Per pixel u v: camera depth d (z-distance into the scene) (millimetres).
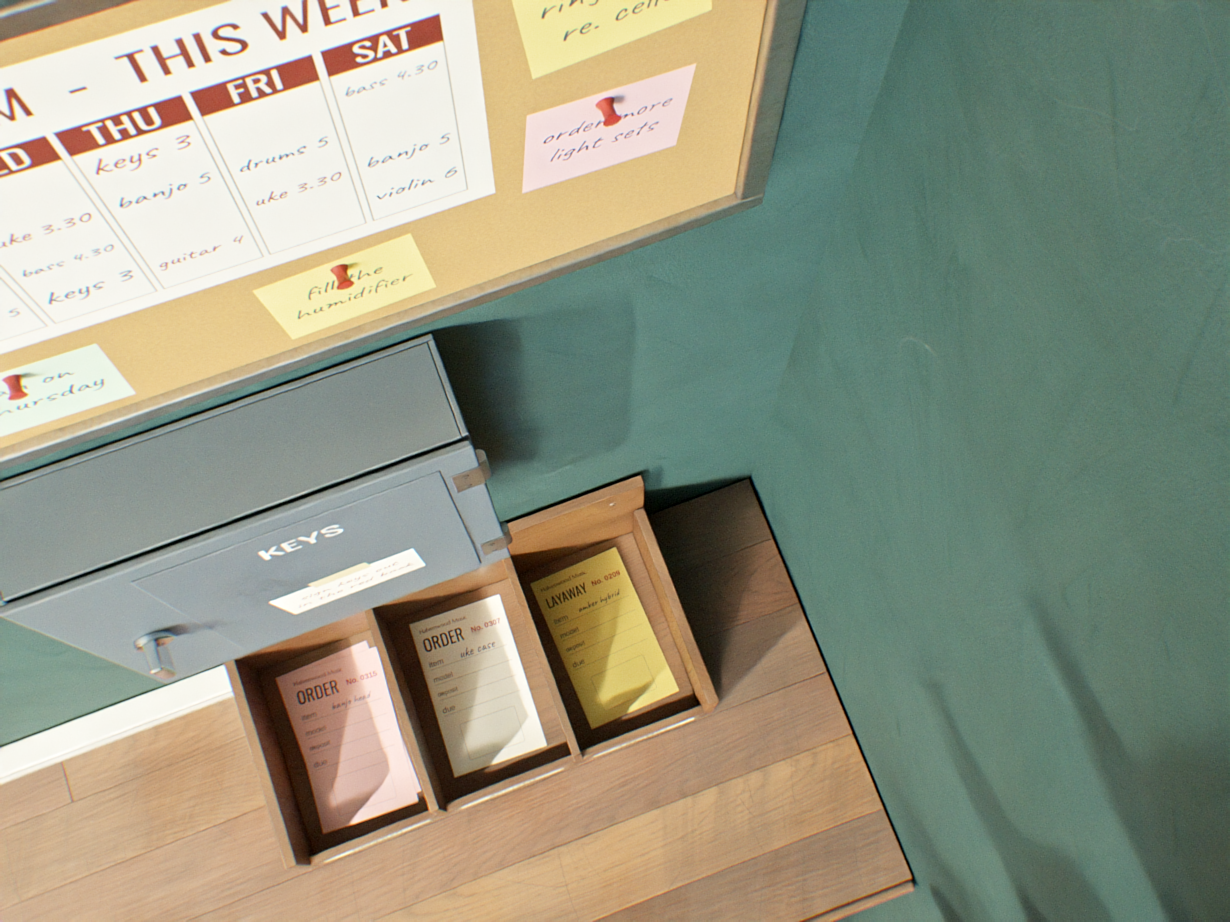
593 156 756
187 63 568
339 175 683
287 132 635
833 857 1569
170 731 1603
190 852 1575
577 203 802
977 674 1070
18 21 507
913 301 915
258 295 767
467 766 1579
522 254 838
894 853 1570
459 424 920
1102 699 848
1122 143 605
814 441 1301
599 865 1569
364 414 922
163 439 919
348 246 753
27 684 1379
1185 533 673
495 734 1586
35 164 595
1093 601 807
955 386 895
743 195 857
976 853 1269
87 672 1417
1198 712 731
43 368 760
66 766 1596
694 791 1584
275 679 1602
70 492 912
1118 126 604
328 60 597
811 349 1197
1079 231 667
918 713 1288
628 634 1609
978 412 873
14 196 611
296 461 915
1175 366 627
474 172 727
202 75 578
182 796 1588
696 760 1592
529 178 753
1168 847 836
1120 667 804
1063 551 822
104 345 761
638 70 694
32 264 664
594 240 856
